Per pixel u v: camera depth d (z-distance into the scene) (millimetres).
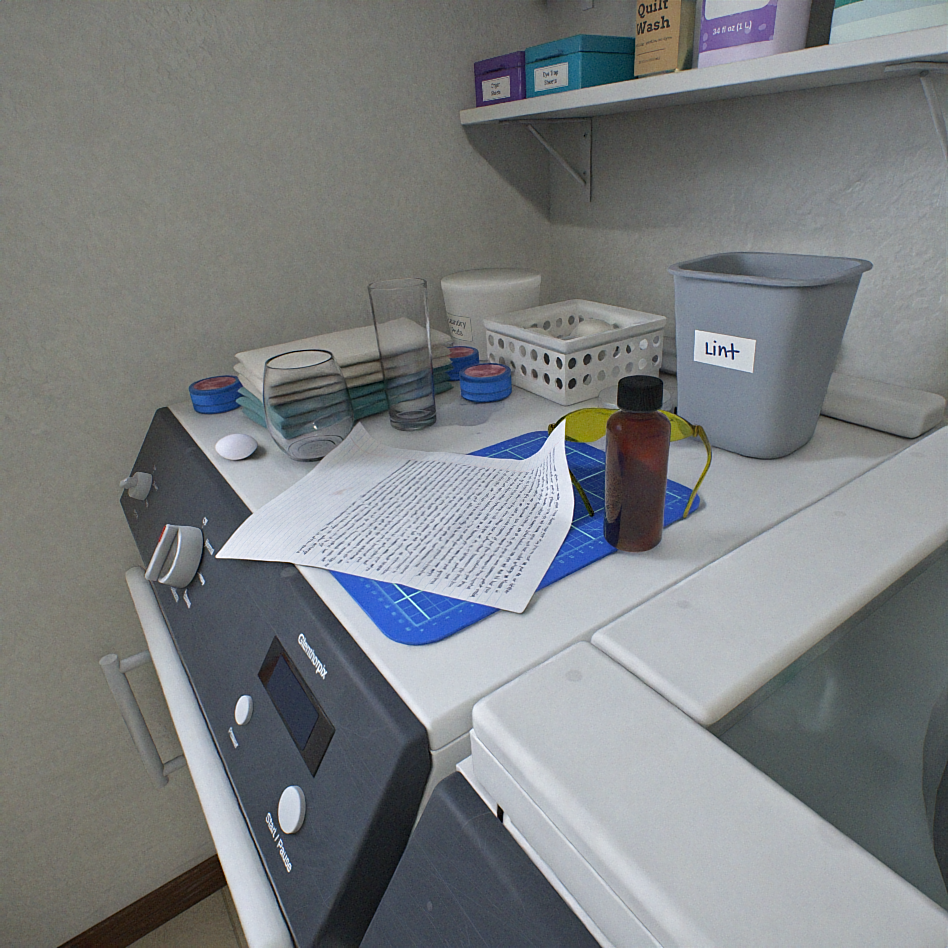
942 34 471
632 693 286
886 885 206
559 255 1162
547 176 1119
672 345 836
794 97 753
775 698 343
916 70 537
